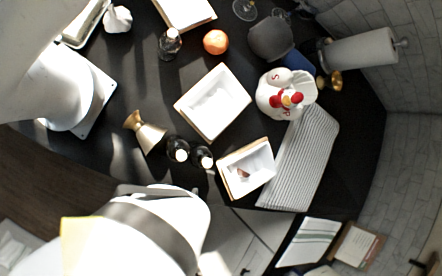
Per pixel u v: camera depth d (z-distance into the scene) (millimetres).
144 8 297
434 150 412
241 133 392
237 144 390
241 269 633
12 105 74
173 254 70
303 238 510
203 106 333
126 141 308
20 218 724
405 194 508
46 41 72
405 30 269
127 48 295
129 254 55
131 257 54
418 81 388
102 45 275
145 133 276
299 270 553
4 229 516
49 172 894
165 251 68
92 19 247
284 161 433
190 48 339
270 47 317
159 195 122
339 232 636
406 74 414
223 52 345
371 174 706
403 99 555
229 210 930
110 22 242
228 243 816
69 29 213
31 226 774
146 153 277
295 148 445
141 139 277
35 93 103
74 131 263
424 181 424
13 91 69
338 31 466
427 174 419
